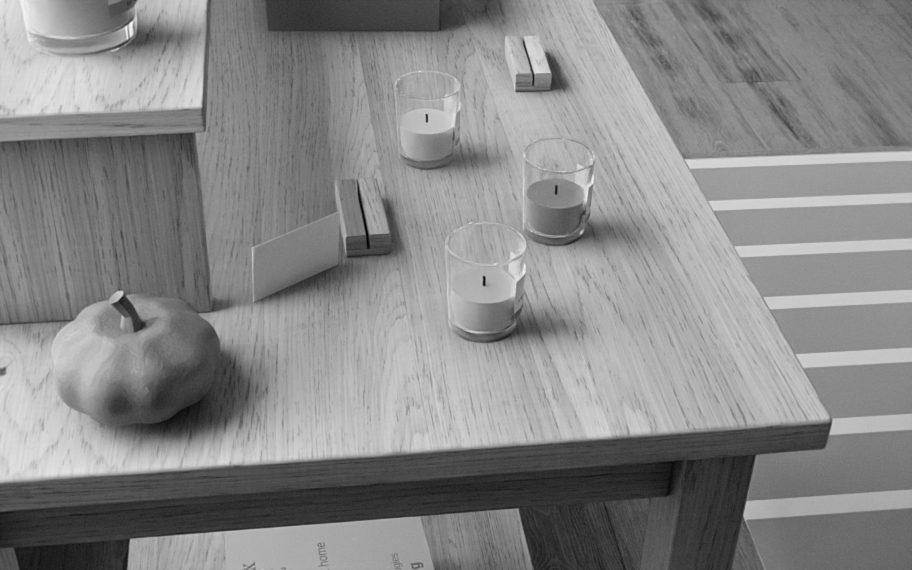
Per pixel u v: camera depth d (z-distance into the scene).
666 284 0.908
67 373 0.746
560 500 0.865
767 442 0.796
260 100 1.126
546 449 0.775
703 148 2.651
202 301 0.862
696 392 0.811
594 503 1.802
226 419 0.780
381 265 0.920
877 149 2.653
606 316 0.875
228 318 0.864
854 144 2.681
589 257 0.934
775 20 3.202
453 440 0.770
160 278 0.847
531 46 1.187
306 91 1.142
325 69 1.179
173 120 0.771
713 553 0.894
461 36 1.245
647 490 0.871
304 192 1.000
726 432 0.786
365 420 0.783
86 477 0.740
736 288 0.906
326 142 1.066
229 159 1.040
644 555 0.950
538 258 0.932
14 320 0.851
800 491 1.823
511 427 0.780
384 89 1.148
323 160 1.041
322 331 0.855
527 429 0.779
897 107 2.826
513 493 0.856
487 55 1.211
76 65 0.811
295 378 0.814
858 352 2.090
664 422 0.787
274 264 0.874
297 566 1.269
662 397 0.806
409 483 0.838
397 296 0.889
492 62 1.199
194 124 0.774
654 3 3.272
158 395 0.742
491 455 0.772
